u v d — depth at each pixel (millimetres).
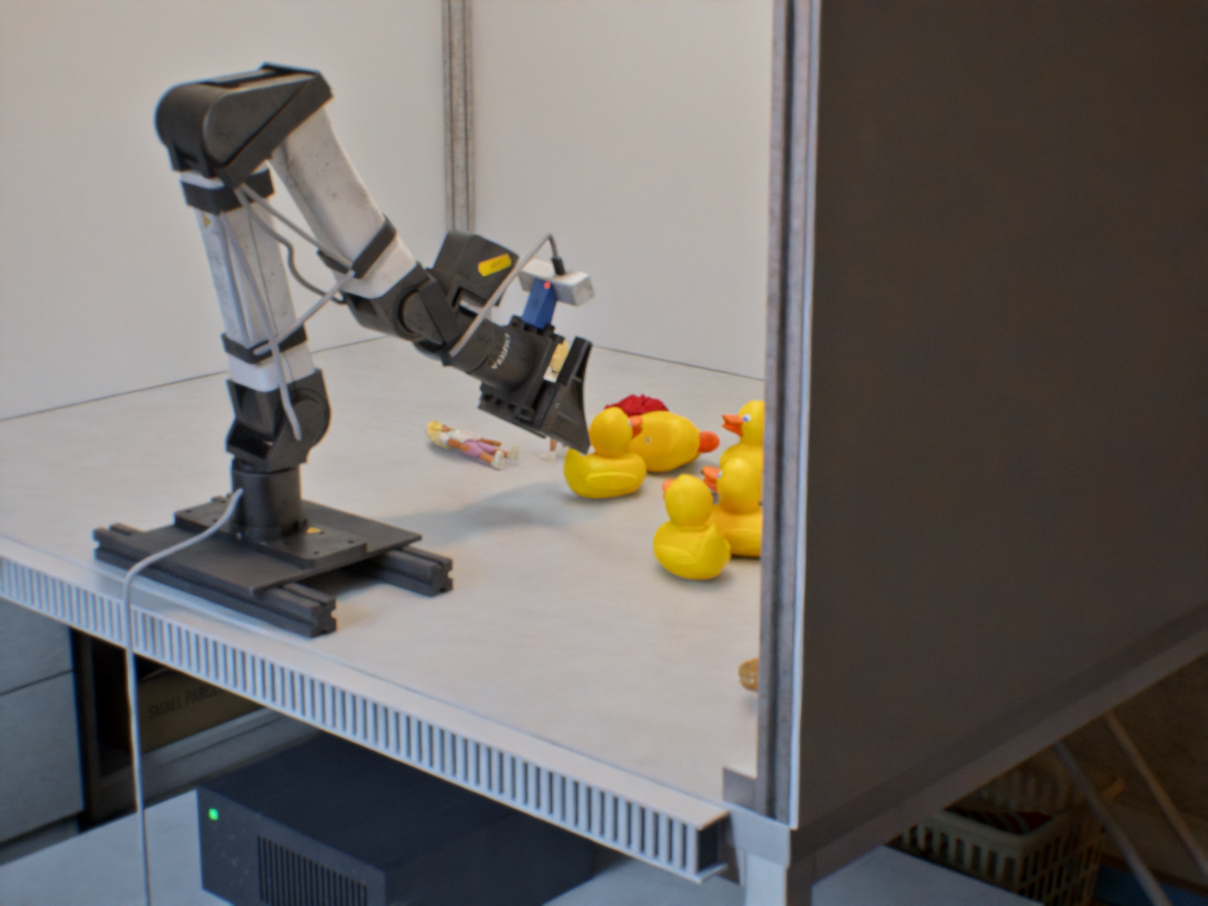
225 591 1774
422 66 2767
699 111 2548
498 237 2831
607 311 2722
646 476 2159
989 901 2395
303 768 2429
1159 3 1524
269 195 1732
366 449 2260
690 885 2433
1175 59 1559
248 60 2549
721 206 2555
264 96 1697
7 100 2309
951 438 1416
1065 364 1518
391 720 1579
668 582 1836
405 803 2338
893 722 1428
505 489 2113
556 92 2703
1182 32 1559
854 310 1299
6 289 2353
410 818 2300
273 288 1767
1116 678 1693
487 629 1722
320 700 1636
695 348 2631
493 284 1909
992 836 2625
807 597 1319
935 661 1456
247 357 1759
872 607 1380
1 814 2878
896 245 1321
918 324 1358
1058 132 1448
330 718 1631
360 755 2465
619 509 2047
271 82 1710
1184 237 1625
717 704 1567
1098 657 1648
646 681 1612
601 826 1447
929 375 1380
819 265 1262
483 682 1610
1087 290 1522
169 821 2598
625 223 2668
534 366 1960
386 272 1826
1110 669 1682
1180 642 1799
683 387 2531
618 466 2065
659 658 1659
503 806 2330
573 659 1657
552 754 1486
